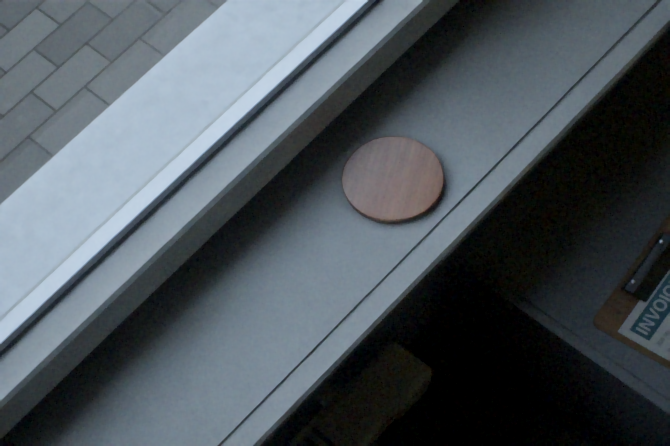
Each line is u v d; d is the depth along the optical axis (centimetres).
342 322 74.3
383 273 75.2
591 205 103.8
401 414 117.7
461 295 120.9
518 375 156.9
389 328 112.0
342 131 80.1
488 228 104.2
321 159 79.4
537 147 77.6
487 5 83.0
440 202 76.8
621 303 99.2
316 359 73.3
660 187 103.6
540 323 99.8
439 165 76.8
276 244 77.1
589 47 80.4
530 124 78.4
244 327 74.9
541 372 133.5
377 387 93.4
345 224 77.1
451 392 167.5
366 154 77.9
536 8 82.3
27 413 74.4
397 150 77.7
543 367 127.6
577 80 79.4
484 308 117.2
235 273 76.6
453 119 79.4
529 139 77.9
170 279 77.1
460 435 164.7
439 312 154.9
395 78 81.4
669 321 97.9
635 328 98.0
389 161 77.5
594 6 81.7
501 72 80.4
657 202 103.0
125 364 74.9
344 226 77.0
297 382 72.8
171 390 73.7
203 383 73.6
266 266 76.5
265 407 72.4
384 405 92.7
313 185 78.6
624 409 111.6
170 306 76.2
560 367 117.0
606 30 80.8
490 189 76.7
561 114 78.4
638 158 105.1
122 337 75.8
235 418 72.4
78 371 75.1
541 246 102.7
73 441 73.1
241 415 72.4
